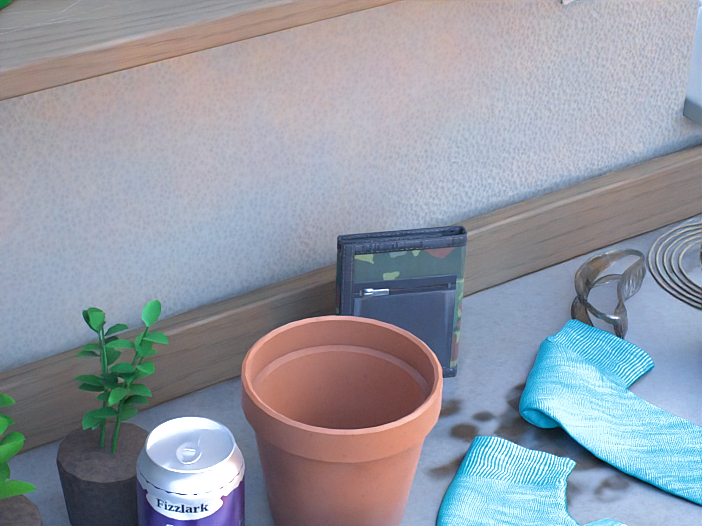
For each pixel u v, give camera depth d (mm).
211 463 1095
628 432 1299
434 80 1375
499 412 1332
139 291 1311
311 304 1366
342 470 1142
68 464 1172
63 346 1296
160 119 1248
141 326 1328
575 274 1492
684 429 1307
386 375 1227
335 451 1125
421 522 1226
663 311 1450
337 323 1224
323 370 1234
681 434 1302
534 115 1455
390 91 1355
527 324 1429
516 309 1446
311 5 1054
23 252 1237
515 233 1457
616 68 1483
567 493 1257
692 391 1361
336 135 1346
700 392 1361
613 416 1313
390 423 1126
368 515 1177
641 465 1271
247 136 1298
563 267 1501
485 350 1397
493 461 1264
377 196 1399
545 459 1267
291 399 1231
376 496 1167
